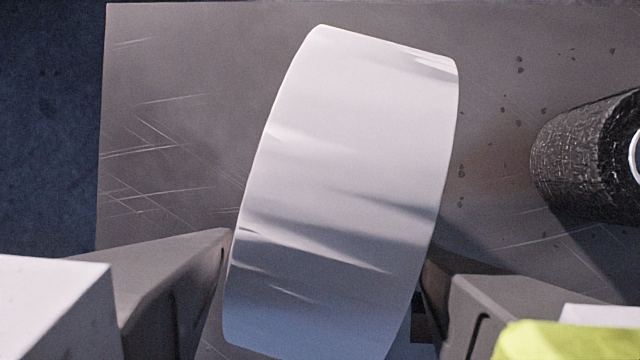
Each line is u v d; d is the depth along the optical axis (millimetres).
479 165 181
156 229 190
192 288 70
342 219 76
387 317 78
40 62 1059
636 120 129
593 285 177
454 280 74
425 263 92
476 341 64
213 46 190
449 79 90
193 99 190
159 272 61
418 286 182
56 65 1056
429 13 184
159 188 190
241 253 79
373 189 76
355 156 77
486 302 61
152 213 190
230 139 189
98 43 1049
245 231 78
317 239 76
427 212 75
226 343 187
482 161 181
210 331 188
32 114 1057
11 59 1064
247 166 188
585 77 179
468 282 70
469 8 183
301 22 187
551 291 68
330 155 77
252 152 188
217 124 189
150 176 191
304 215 76
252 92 188
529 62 181
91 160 1045
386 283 76
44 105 1056
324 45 92
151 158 191
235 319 88
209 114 189
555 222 179
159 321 57
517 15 181
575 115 154
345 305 79
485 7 182
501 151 181
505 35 182
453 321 72
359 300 78
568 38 180
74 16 1055
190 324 70
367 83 84
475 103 182
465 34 183
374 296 77
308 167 77
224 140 189
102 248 191
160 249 75
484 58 182
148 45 192
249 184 77
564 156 149
